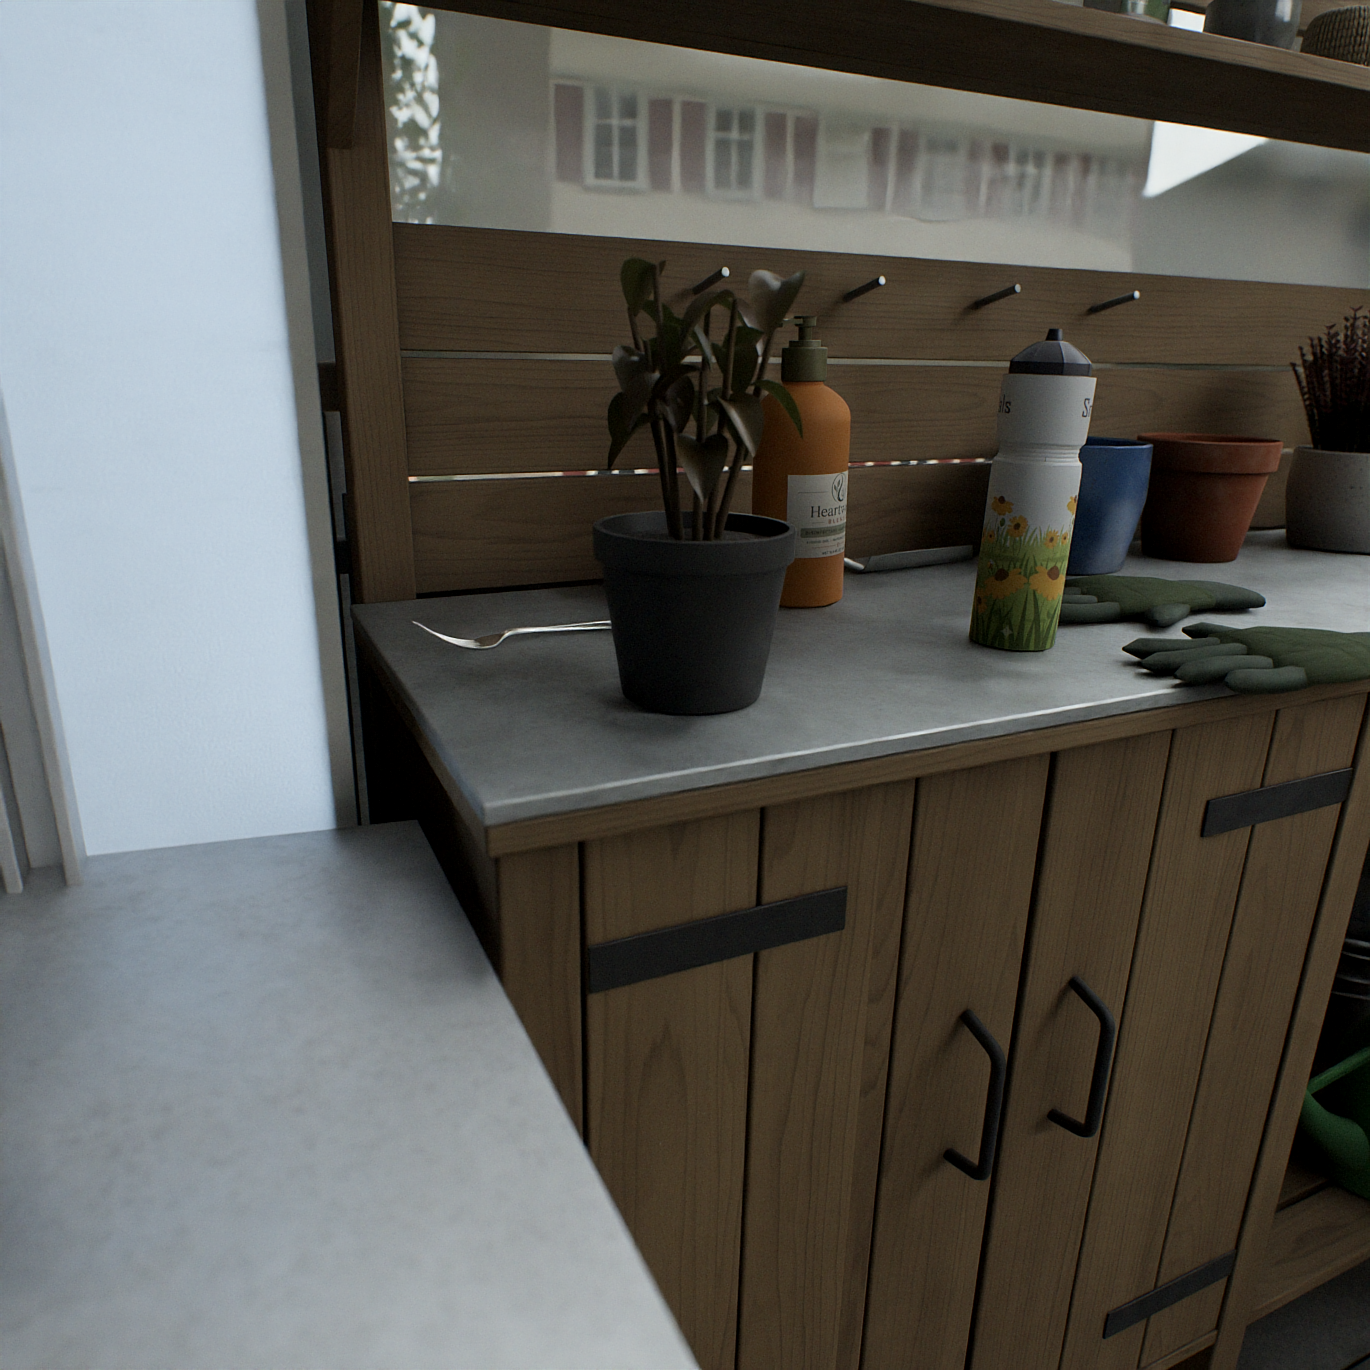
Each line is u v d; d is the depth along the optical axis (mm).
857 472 1035
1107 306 1084
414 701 614
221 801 574
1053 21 801
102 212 473
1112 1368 944
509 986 538
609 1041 580
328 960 474
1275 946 852
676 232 951
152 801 558
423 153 841
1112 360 1135
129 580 522
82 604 516
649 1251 642
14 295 468
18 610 475
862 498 1046
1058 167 1109
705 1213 654
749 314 621
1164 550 1096
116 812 552
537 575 921
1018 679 677
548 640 747
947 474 1084
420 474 851
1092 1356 921
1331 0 1120
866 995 659
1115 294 1110
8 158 453
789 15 782
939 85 974
